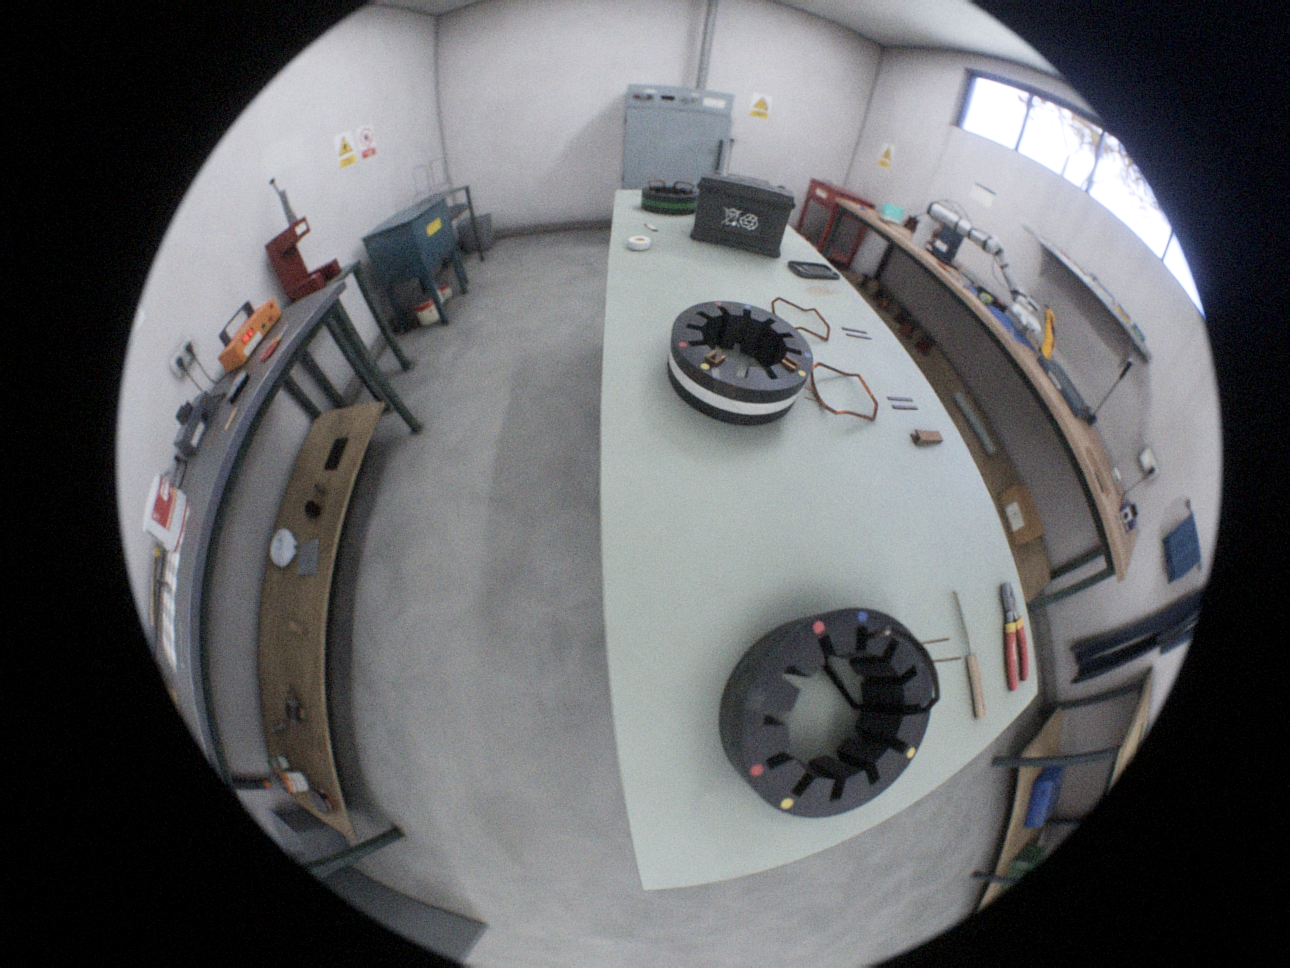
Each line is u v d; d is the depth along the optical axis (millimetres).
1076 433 626
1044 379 782
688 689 257
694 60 1372
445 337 1791
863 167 2087
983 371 1552
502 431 1431
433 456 1322
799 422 441
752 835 166
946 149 1109
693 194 887
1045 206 607
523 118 1688
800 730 234
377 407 1182
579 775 731
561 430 1462
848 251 2771
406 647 867
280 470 858
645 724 235
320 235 833
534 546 1166
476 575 1073
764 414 411
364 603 911
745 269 697
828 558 337
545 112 1690
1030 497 1076
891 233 1443
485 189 2231
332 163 626
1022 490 1094
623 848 567
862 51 959
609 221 2840
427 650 883
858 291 2202
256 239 386
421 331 1826
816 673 267
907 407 489
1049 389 744
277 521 789
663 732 232
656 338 511
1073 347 800
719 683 261
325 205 761
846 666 271
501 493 1266
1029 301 828
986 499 402
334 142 530
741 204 666
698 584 313
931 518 374
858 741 207
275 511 802
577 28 939
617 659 267
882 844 484
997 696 223
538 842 533
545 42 1011
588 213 2730
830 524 360
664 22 978
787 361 403
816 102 1662
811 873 455
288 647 540
